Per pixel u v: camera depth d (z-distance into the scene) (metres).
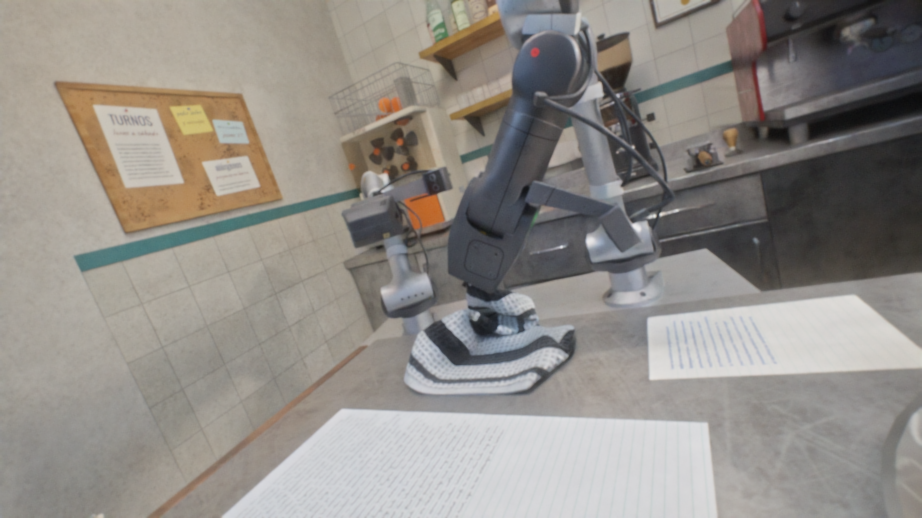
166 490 1.206
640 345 0.408
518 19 0.394
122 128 1.280
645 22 1.740
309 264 1.842
